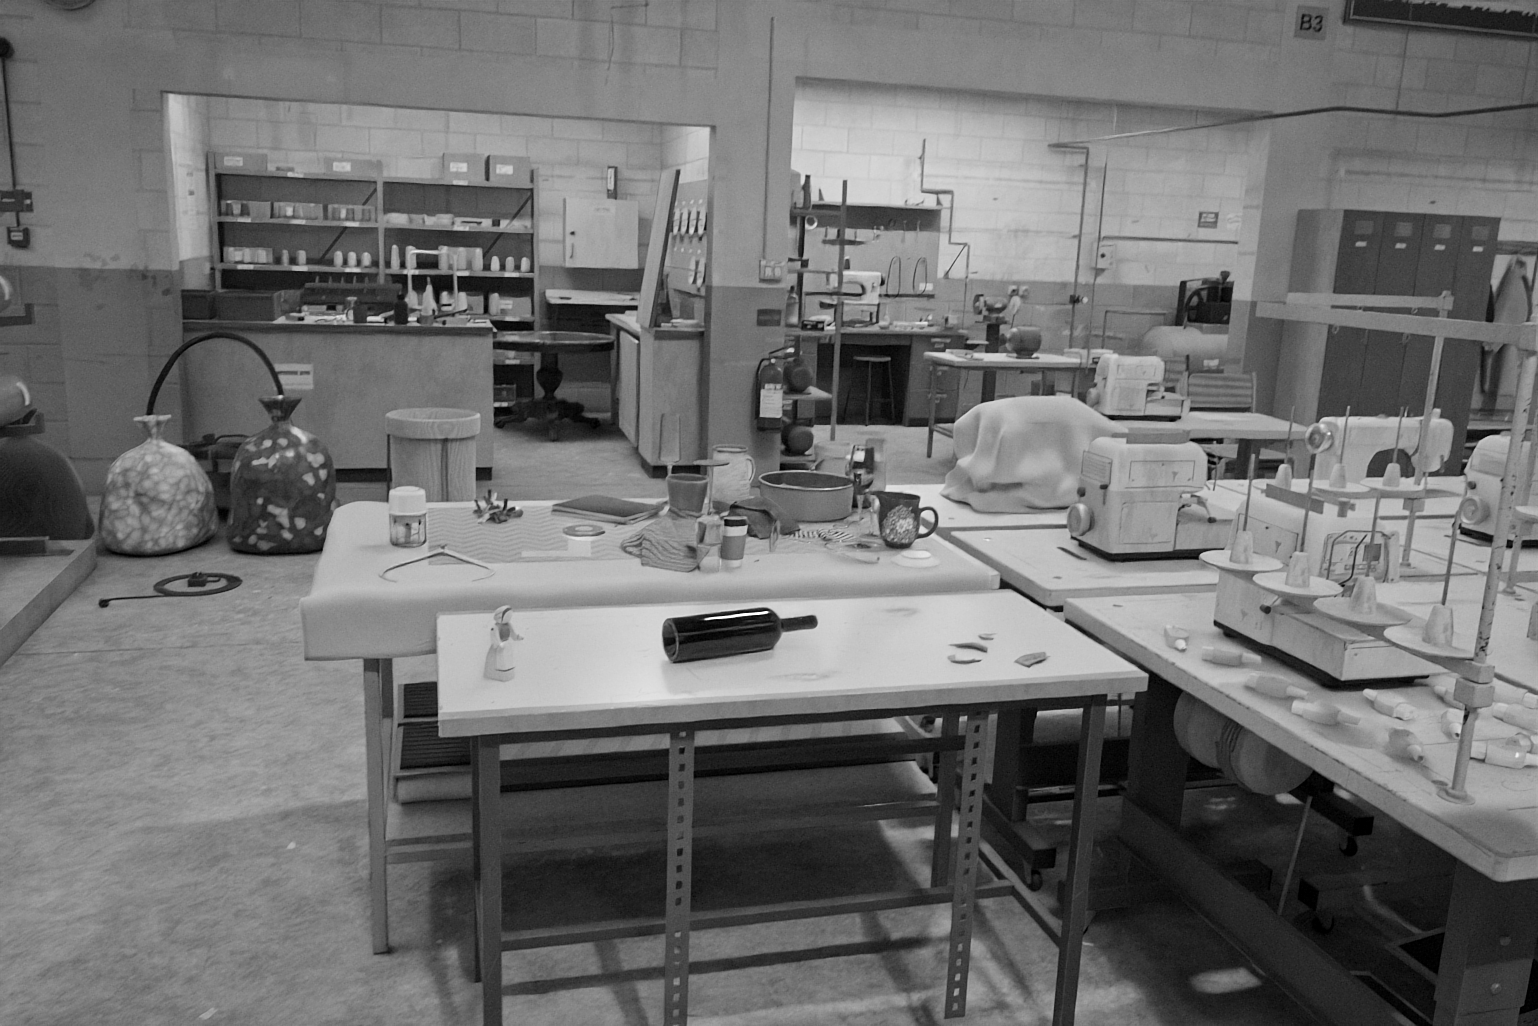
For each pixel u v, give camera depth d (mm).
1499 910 1829
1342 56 8056
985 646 2287
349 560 2621
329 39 6507
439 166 9767
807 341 9946
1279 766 2299
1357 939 2792
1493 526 3294
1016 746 2979
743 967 2594
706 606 2484
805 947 2676
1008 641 2337
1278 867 3109
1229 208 11422
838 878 2972
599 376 10456
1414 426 3902
